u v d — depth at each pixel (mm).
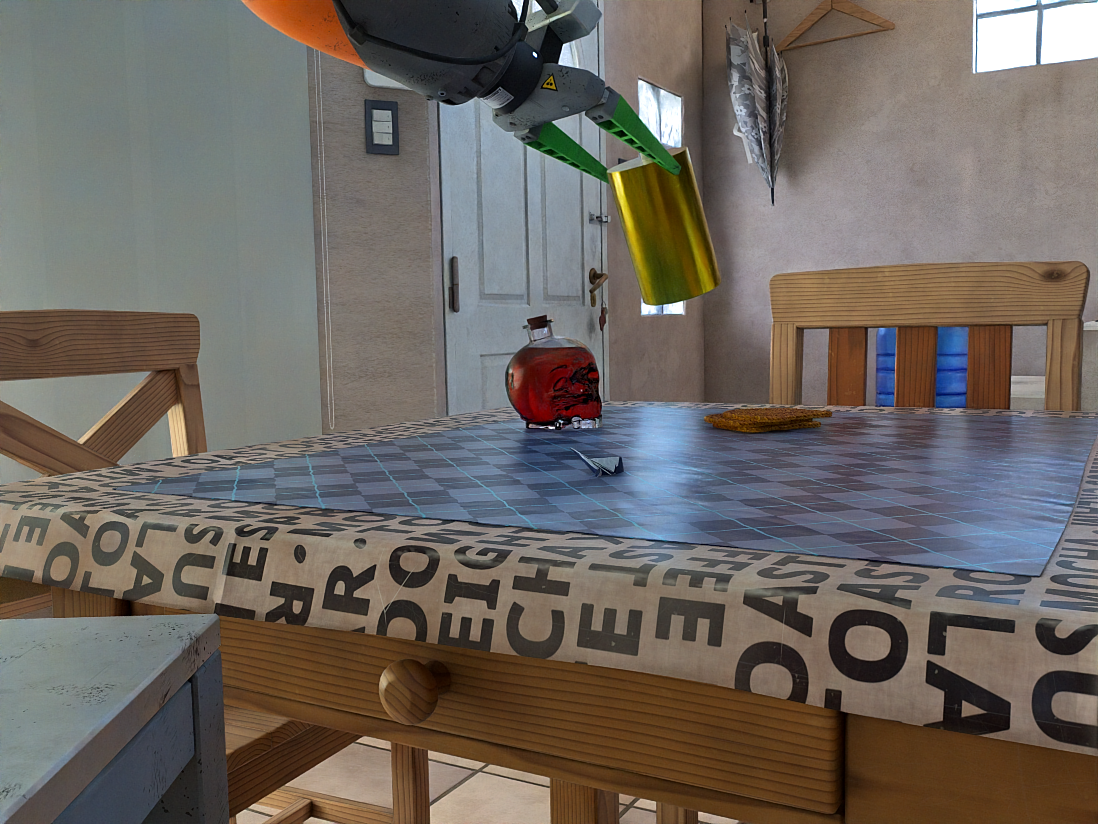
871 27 3641
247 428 2303
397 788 1472
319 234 2380
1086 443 970
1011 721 419
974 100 3500
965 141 3524
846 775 537
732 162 3928
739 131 3904
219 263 2253
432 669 640
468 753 654
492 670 630
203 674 448
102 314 1459
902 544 559
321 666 698
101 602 799
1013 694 420
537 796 1990
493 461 928
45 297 2114
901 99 3613
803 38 3759
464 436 1138
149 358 1529
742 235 3933
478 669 635
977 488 733
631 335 3474
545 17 845
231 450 1037
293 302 2326
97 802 342
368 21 712
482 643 541
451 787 2039
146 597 662
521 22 777
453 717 648
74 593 814
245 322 2285
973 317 1394
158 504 733
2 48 2051
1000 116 3465
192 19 2195
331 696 696
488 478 827
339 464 929
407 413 2499
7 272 2082
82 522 711
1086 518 624
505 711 628
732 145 3922
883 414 1292
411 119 2452
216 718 465
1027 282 1360
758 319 3931
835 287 1491
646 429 1173
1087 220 3367
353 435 1165
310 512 694
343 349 2422
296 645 708
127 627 454
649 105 3575
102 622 462
